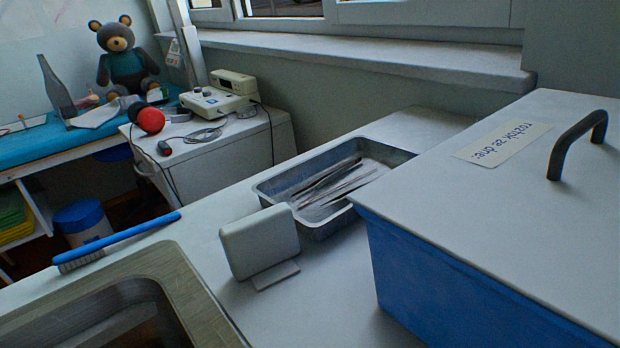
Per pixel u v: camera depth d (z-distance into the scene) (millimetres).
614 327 167
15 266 1915
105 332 415
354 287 370
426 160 327
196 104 1244
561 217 237
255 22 1567
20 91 1926
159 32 2180
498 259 213
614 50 505
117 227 2077
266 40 1305
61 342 405
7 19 1806
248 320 352
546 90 437
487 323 230
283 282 390
